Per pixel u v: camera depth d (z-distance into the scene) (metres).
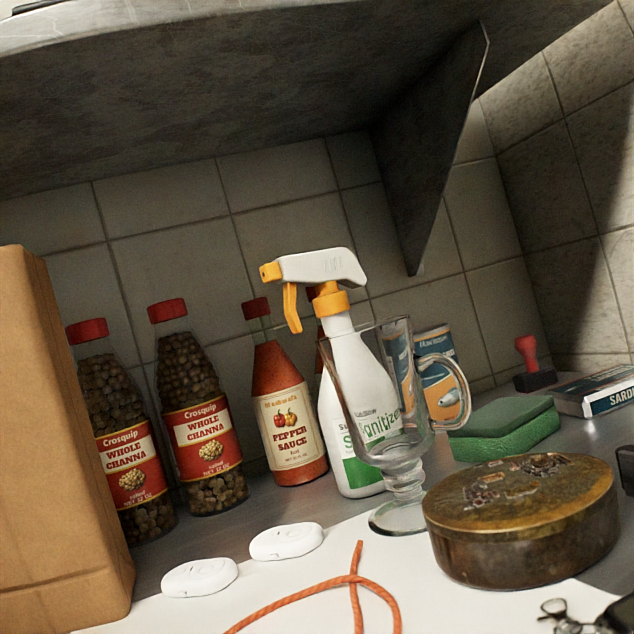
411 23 0.486
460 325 0.799
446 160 0.624
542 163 0.751
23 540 0.370
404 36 0.510
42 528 0.374
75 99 0.450
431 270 0.793
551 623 0.247
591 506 0.286
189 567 0.420
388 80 0.612
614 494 0.304
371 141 0.777
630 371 0.567
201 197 0.707
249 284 0.717
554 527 0.281
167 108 0.524
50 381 0.382
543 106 0.719
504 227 0.832
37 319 0.385
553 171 0.736
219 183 0.715
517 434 0.491
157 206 0.691
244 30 0.422
